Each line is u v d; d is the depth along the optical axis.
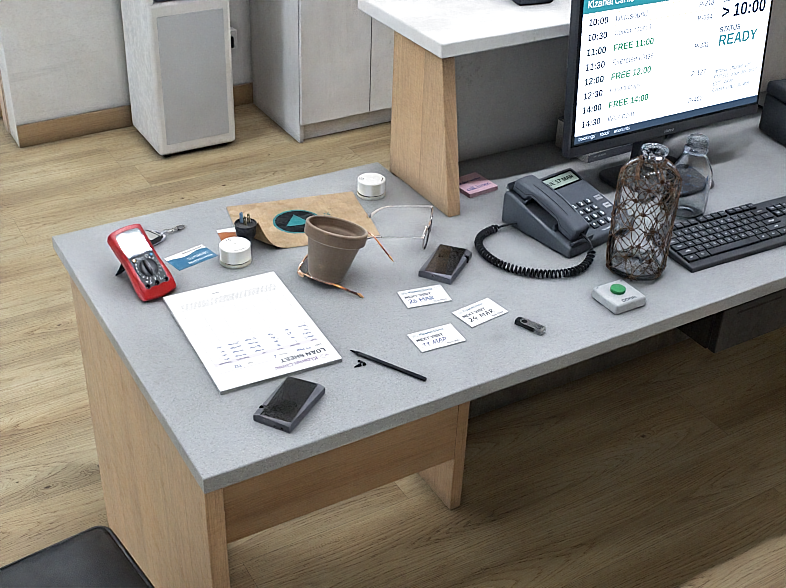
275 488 2.193
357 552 2.410
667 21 2.155
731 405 2.900
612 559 2.415
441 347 1.812
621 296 1.928
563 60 2.430
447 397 1.707
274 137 4.238
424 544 2.437
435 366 1.767
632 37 2.125
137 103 4.109
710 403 2.904
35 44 3.937
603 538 2.470
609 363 3.017
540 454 2.709
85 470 2.603
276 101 4.296
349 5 3.989
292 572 2.354
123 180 3.890
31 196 3.767
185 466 1.638
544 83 2.435
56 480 2.570
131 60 4.036
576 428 2.799
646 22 2.127
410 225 2.161
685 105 2.280
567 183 2.201
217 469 1.542
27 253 3.443
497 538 2.460
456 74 2.294
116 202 3.749
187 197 3.796
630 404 2.891
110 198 3.772
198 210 2.186
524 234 2.146
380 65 4.192
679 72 2.231
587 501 2.571
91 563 1.757
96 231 2.102
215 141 4.109
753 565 2.410
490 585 2.341
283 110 4.257
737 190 2.343
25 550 2.377
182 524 1.761
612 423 2.821
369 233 1.981
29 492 2.532
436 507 2.539
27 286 3.281
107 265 1.997
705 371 3.027
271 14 4.125
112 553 1.784
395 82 2.243
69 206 3.714
